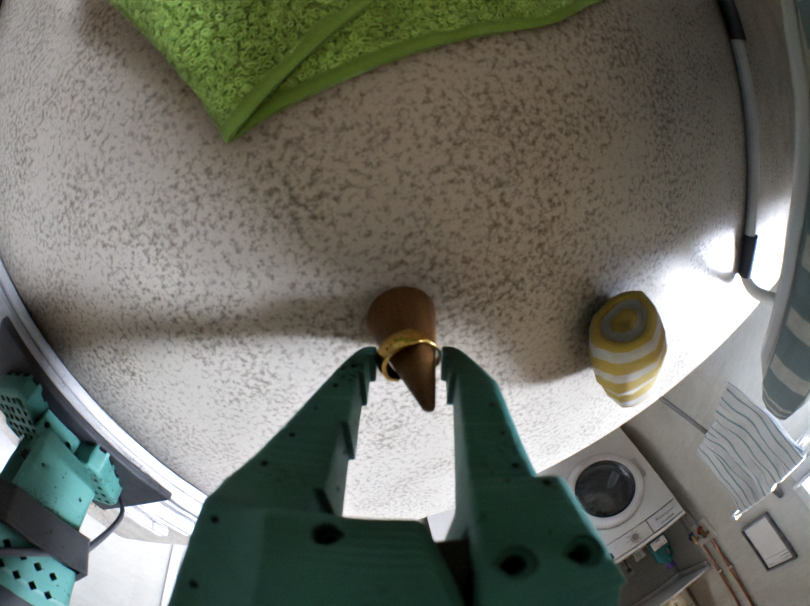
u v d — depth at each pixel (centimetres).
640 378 10.9
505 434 6.2
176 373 11.2
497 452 5.7
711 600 51.3
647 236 12.4
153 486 11.3
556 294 12.8
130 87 5.8
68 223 7.0
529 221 11.0
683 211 12.2
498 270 11.8
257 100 6.7
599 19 7.3
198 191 8.4
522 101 8.9
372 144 8.9
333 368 12.5
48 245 7.0
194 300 10.0
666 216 12.1
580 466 145.6
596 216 11.4
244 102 6.6
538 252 11.7
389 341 8.9
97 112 5.7
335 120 8.4
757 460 33.2
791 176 13.2
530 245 11.5
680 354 18.3
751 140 10.0
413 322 9.9
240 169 8.4
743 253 14.8
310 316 11.2
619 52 8.0
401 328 9.7
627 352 10.4
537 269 12.1
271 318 11.0
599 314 12.5
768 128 10.3
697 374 90.6
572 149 10.0
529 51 8.0
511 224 11.0
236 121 6.9
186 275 9.5
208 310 10.3
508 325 13.1
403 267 11.0
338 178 9.2
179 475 14.6
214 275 9.8
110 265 8.5
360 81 7.9
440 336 12.7
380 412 14.1
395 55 7.3
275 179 8.8
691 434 97.2
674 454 111.9
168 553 70.8
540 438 18.0
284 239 9.8
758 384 55.4
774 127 10.2
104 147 6.4
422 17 6.8
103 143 6.4
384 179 9.5
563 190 10.7
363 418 14.1
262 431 13.5
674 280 14.3
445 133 9.1
